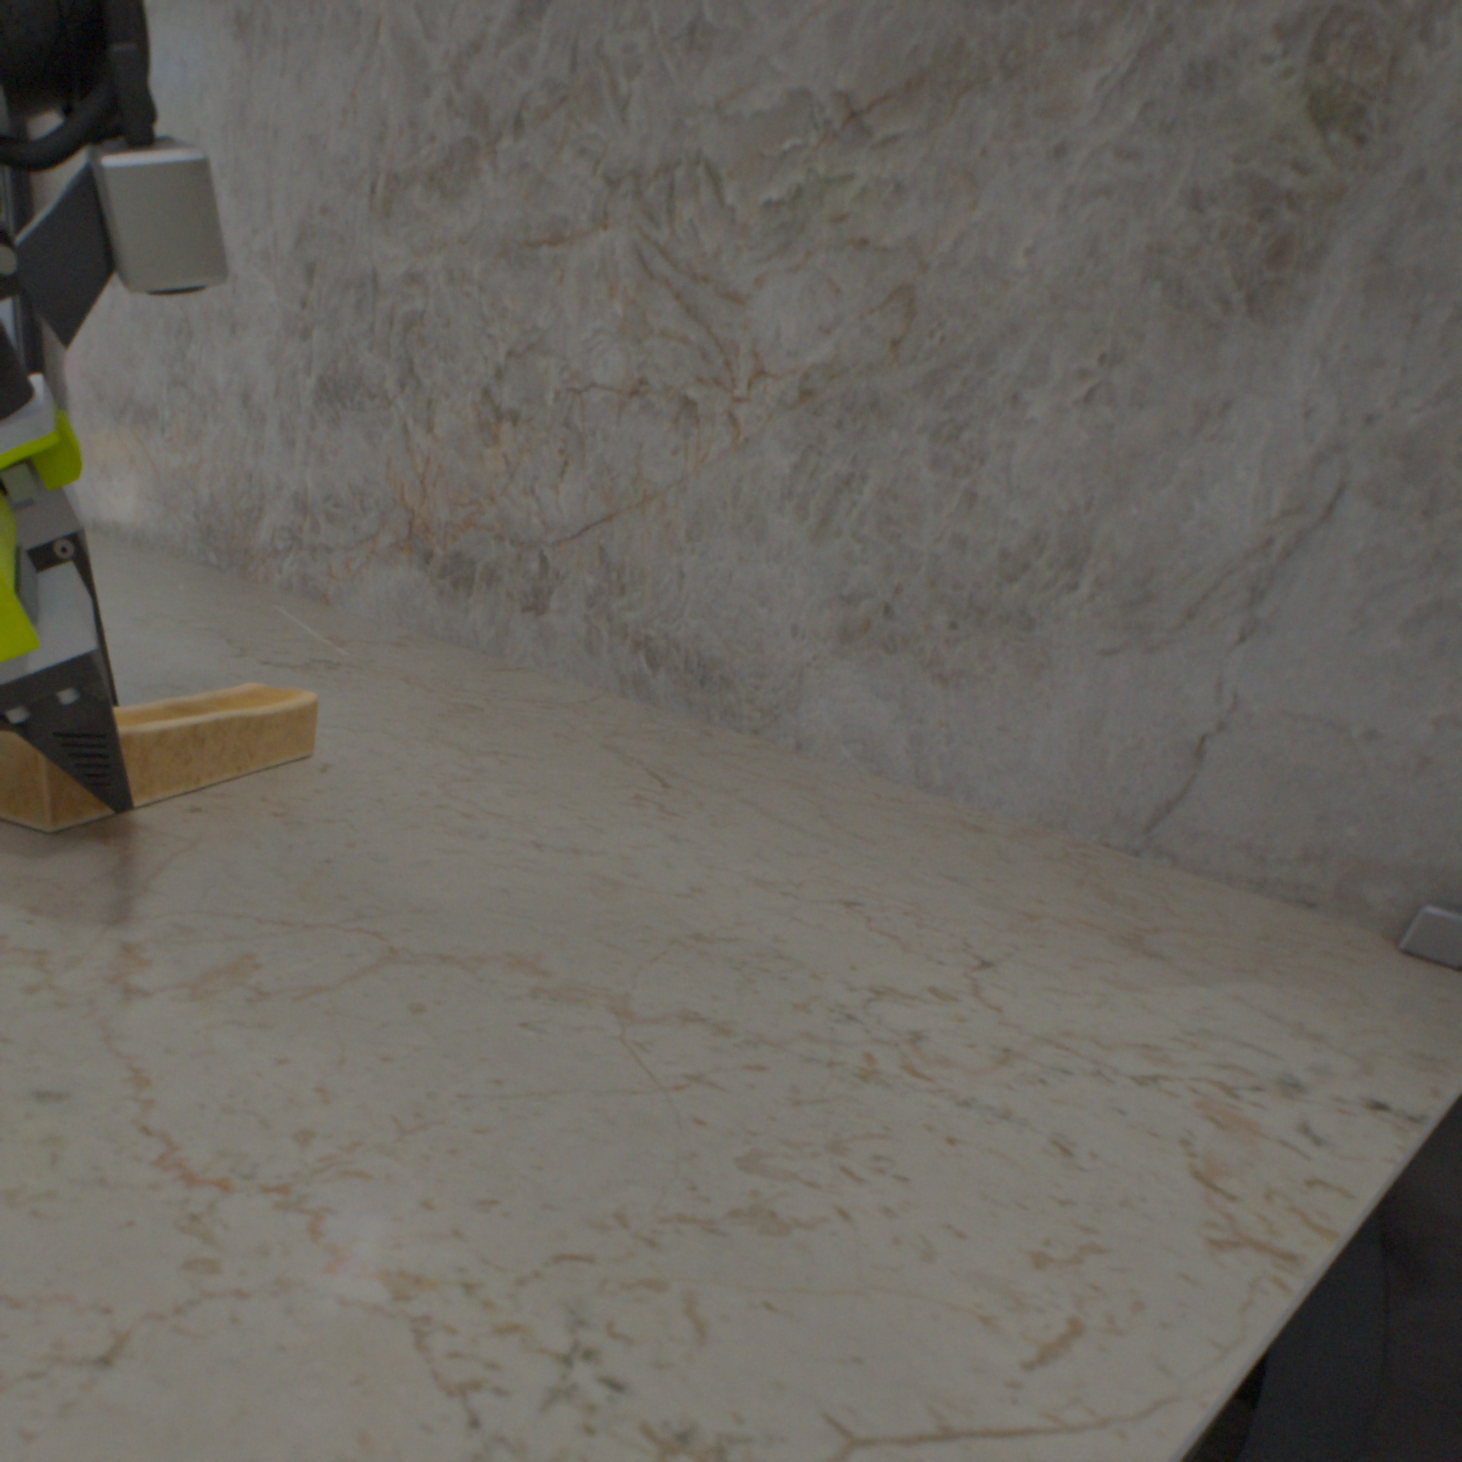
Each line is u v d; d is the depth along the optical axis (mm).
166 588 808
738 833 440
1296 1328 733
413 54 637
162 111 813
